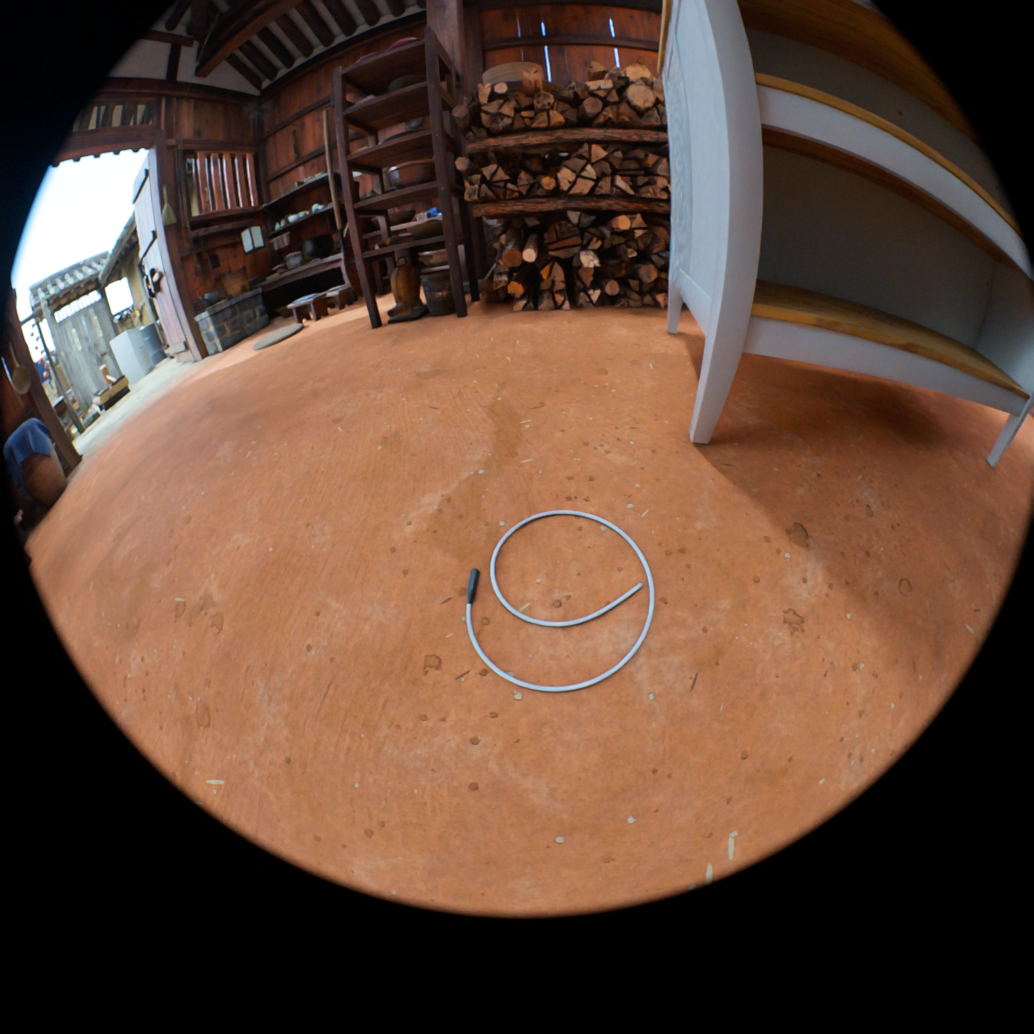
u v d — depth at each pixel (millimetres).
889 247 278
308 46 1045
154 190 736
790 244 418
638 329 946
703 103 261
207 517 340
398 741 133
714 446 445
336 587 279
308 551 321
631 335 901
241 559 285
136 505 308
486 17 1162
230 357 1385
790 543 260
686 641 205
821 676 106
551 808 79
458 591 288
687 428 495
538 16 1151
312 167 1943
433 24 753
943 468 197
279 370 975
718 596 237
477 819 68
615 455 461
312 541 336
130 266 2195
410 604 271
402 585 292
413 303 1325
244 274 1758
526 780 107
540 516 371
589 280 1168
